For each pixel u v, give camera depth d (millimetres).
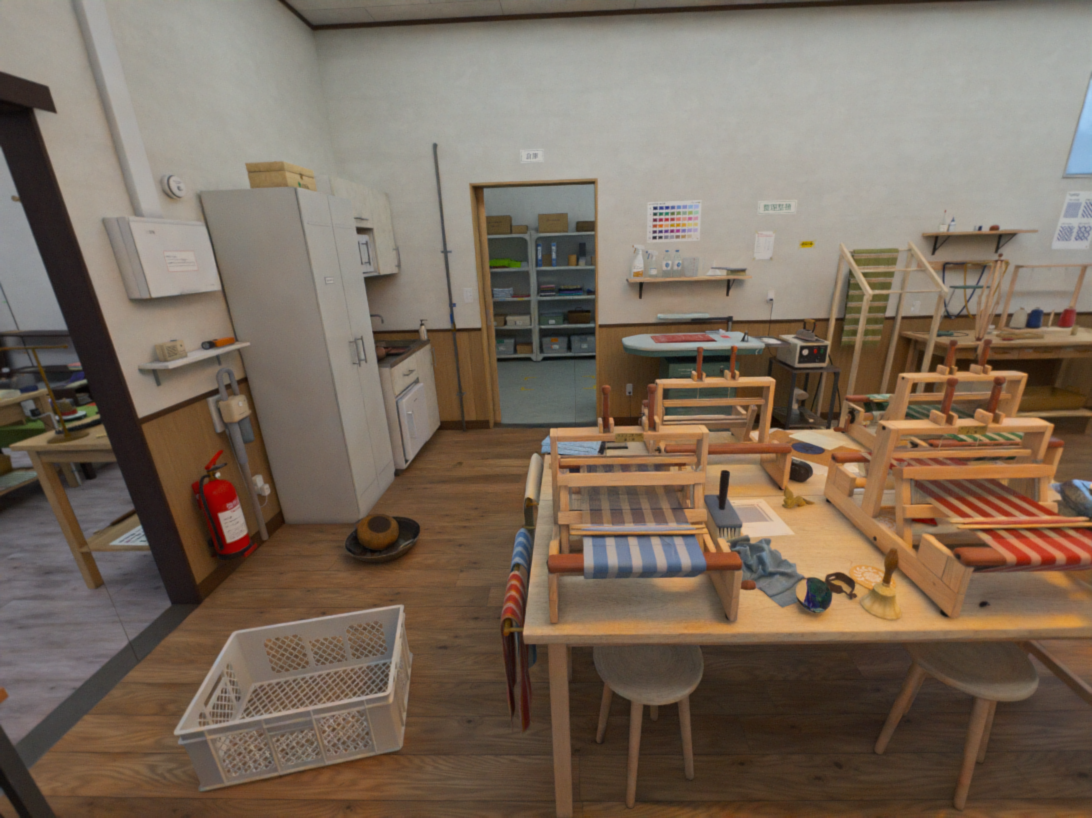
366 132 3537
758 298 3884
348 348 2718
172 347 1997
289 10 3042
